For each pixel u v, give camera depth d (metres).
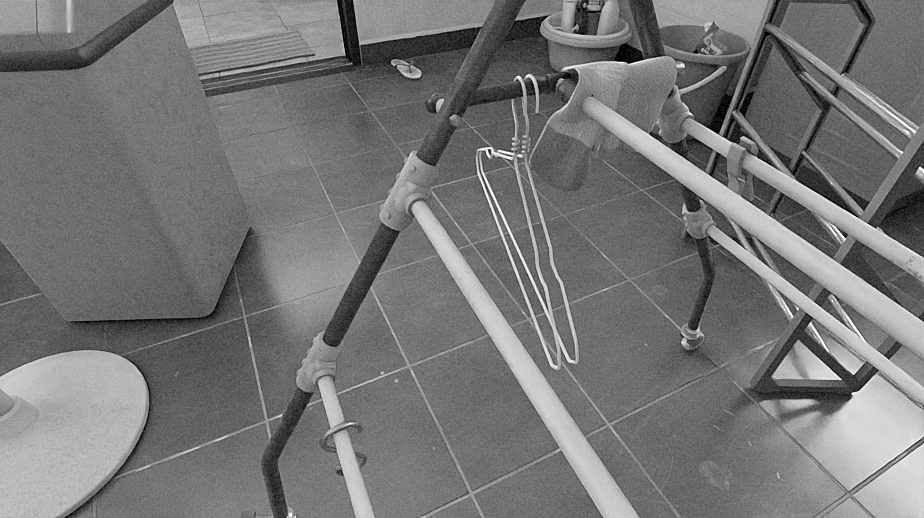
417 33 2.332
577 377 1.047
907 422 0.968
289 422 0.613
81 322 1.154
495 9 0.404
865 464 0.905
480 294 0.372
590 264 1.307
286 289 1.236
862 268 0.780
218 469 0.898
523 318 1.168
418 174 0.461
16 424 0.865
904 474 0.891
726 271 1.288
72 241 0.980
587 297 1.219
